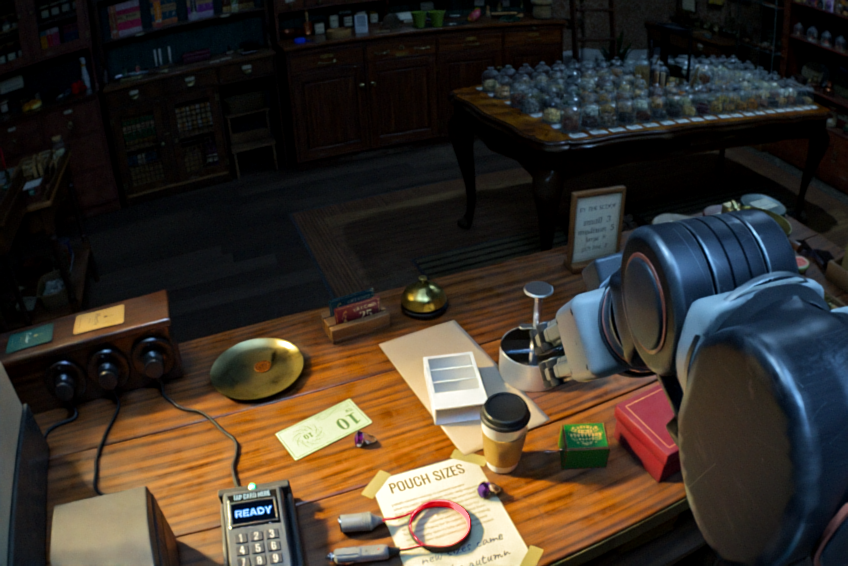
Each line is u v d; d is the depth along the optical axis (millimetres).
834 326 178
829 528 154
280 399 994
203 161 4106
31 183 2295
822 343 172
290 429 932
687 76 2979
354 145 4335
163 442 909
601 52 5207
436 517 787
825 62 3940
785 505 158
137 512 641
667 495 786
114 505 651
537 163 2494
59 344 912
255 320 2816
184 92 3812
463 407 961
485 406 808
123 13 3613
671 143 2672
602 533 745
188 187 4157
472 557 730
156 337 979
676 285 248
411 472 856
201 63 3848
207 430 933
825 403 157
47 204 2243
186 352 1104
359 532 770
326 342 1118
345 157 4407
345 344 1112
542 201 2517
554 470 845
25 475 731
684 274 248
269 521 727
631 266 284
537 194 2517
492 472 850
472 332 1127
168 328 992
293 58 3859
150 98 3733
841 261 1214
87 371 949
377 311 1139
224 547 716
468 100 2923
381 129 4364
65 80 3716
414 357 1073
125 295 3047
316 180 4171
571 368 415
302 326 1162
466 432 918
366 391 1005
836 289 1183
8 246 1795
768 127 2891
